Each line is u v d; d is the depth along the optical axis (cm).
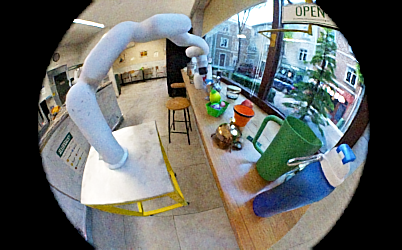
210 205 72.4
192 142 138.5
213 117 44.5
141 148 33.8
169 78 224.0
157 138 39.3
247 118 35.8
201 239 43.1
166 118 180.1
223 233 48.0
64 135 25.6
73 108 8.3
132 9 72.7
